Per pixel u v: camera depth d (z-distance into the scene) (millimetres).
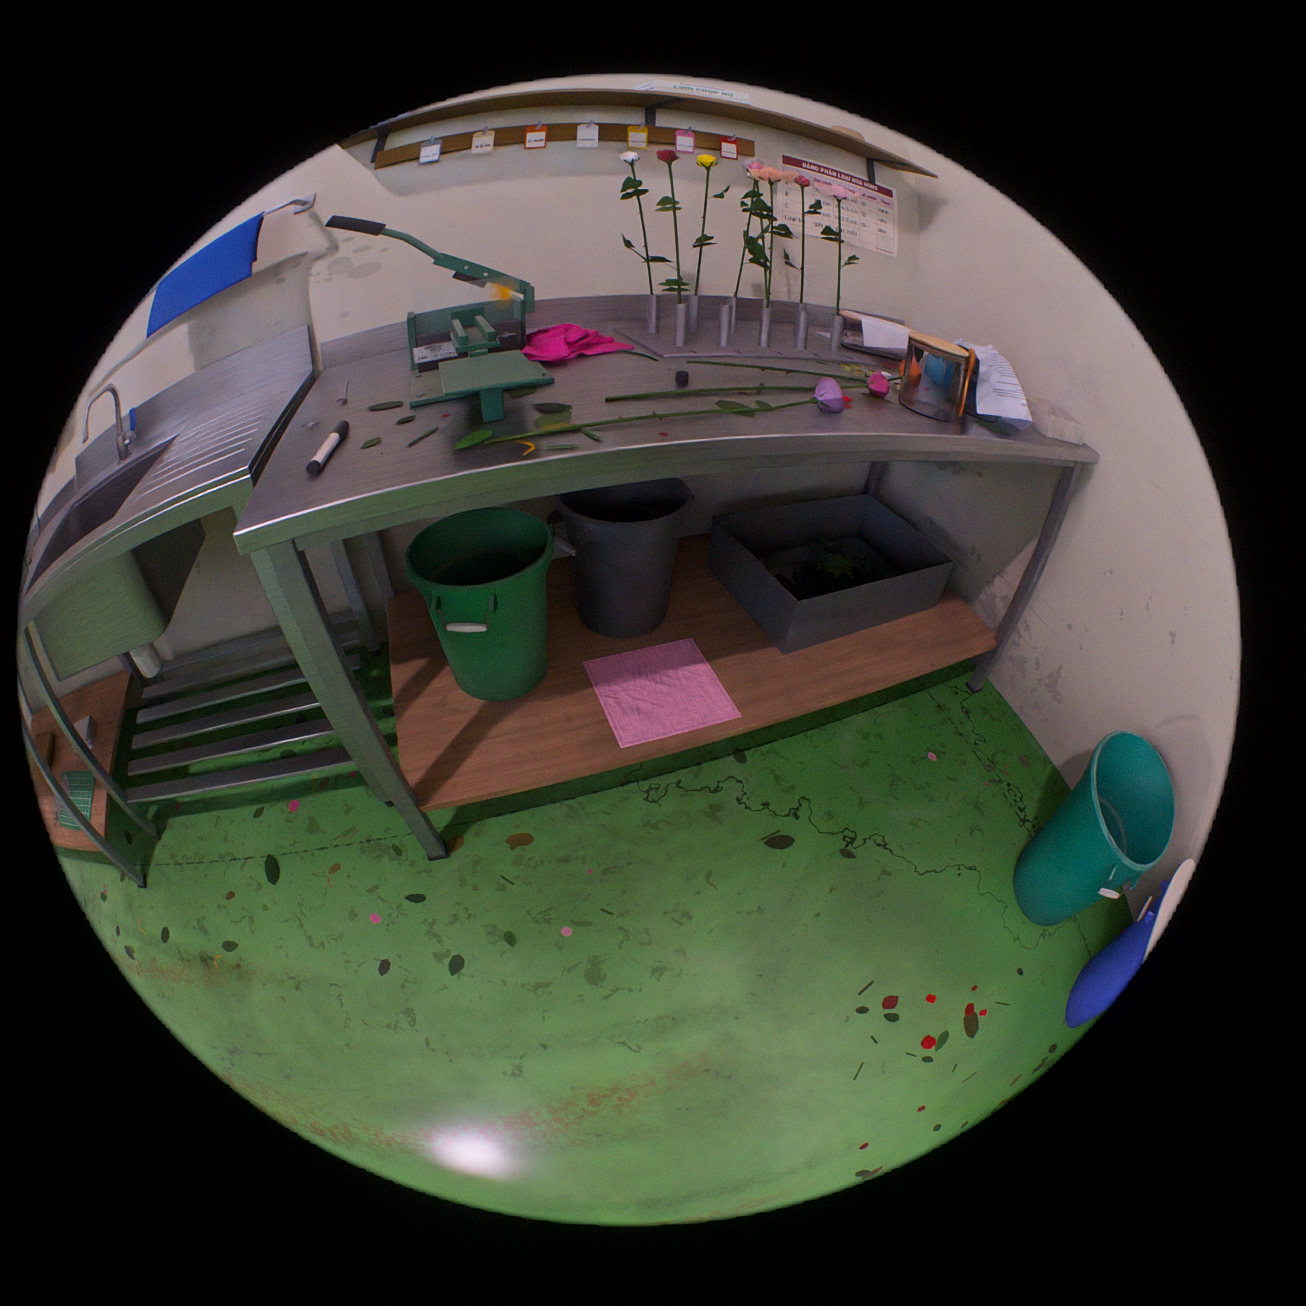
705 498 1587
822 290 1183
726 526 1424
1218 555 501
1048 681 1240
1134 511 812
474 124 590
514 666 1093
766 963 938
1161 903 473
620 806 1209
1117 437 781
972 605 1495
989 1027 725
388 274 869
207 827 1065
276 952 867
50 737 878
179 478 584
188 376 786
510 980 908
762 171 627
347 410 709
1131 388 642
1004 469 1218
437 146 604
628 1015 864
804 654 1269
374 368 896
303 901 976
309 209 629
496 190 790
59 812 723
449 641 1042
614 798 1223
